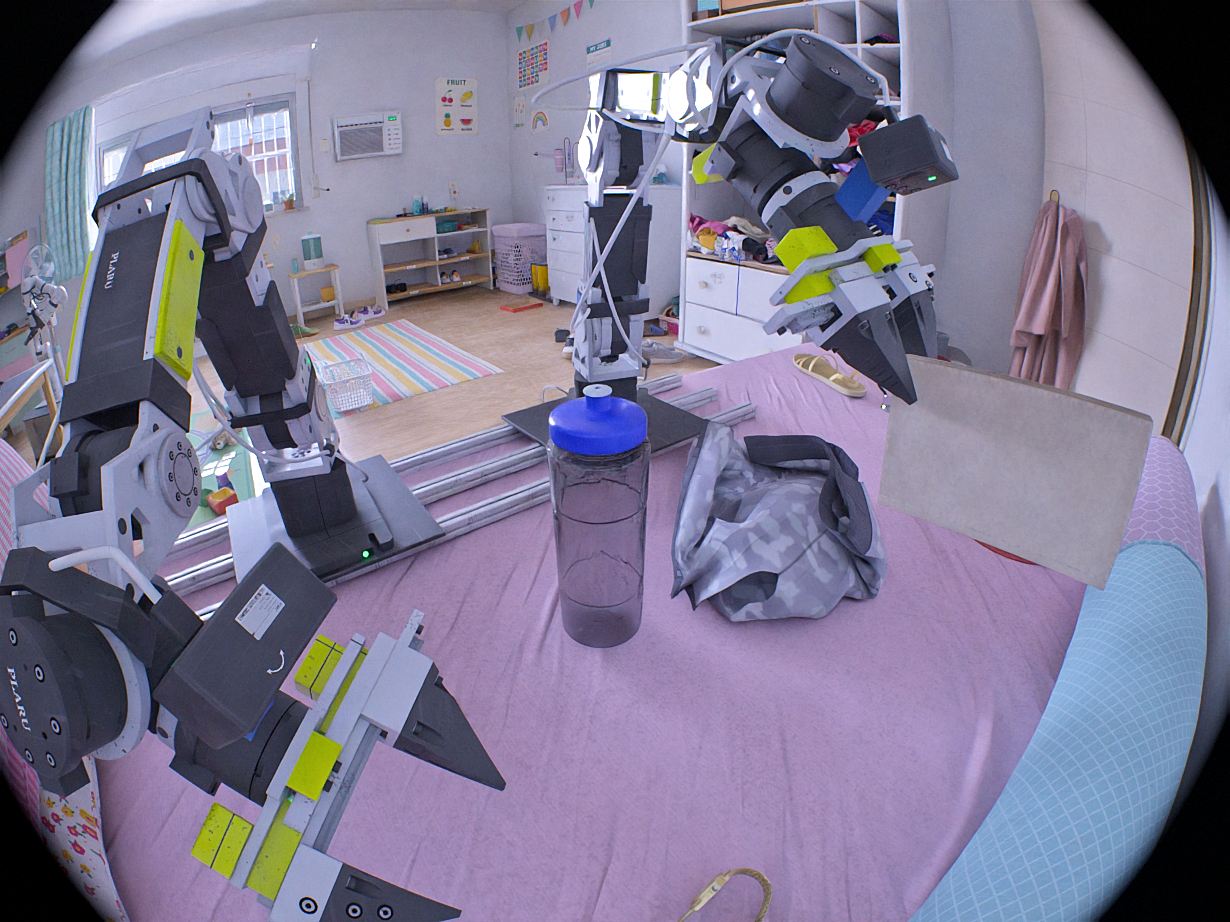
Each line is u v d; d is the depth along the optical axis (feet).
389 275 14.639
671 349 9.580
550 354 9.829
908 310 1.069
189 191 0.760
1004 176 5.359
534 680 1.415
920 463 1.071
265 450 1.612
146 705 0.510
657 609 1.658
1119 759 0.566
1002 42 4.357
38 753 0.313
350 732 0.706
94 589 0.467
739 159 1.097
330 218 13.027
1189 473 1.424
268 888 0.518
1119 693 0.709
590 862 0.967
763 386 3.293
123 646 0.502
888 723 1.221
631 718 1.304
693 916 0.844
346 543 1.740
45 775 0.310
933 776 1.058
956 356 6.423
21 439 7.711
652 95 1.352
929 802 0.998
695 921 0.833
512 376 8.848
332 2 9.450
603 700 1.353
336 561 1.664
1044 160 4.763
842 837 0.965
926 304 1.085
